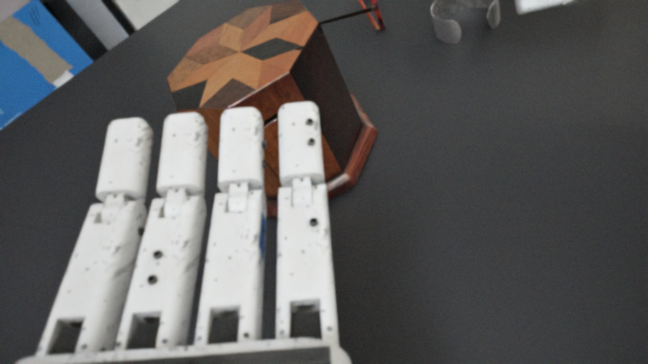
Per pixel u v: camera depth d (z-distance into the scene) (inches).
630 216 10.01
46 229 18.44
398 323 10.51
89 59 40.40
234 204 5.35
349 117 13.33
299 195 5.35
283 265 4.64
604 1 14.56
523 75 13.87
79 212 18.29
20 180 22.00
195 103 11.21
